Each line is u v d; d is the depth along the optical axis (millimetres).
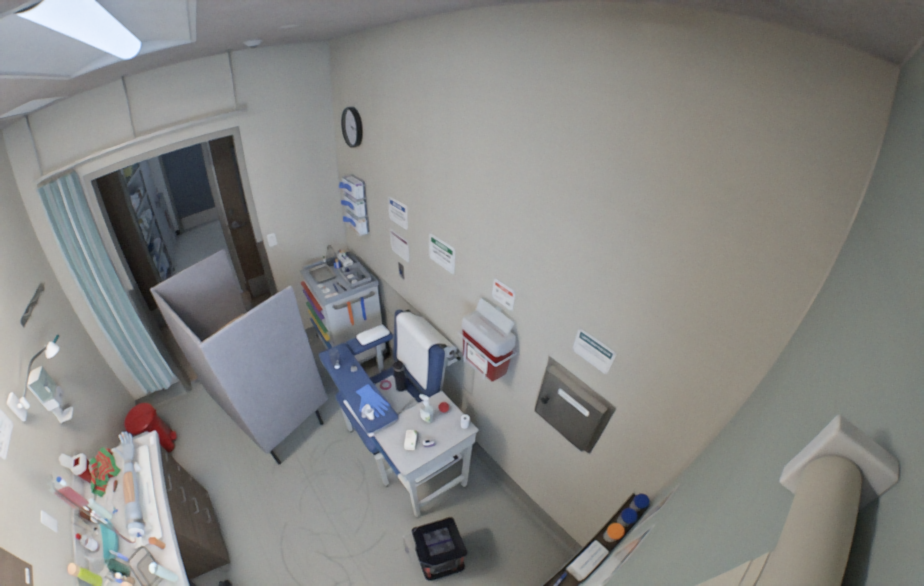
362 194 2512
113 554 939
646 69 774
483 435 2389
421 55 1474
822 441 131
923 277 143
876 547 74
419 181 1894
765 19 466
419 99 1620
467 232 1717
